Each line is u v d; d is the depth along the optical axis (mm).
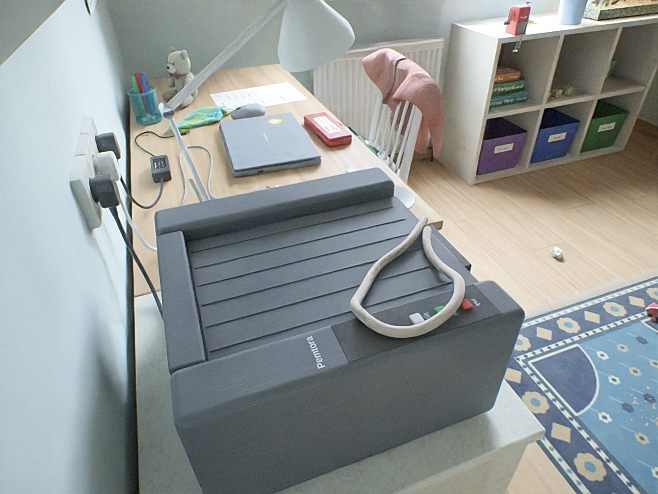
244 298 519
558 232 2115
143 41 1902
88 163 662
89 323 529
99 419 481
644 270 1881
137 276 803
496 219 2216
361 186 672
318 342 431
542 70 2292
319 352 421
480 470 551
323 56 710
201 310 505
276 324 485
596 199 2339
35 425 333
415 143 1558
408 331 425
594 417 1344
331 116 1398
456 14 2322
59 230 501
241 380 398
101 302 606
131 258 930
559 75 2639
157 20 1876
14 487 285
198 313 485
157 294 745
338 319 488
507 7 2400
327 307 503
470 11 2339
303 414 418
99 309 588
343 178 692
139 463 528
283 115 1349
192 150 1225
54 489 339
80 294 521
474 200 2364
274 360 415
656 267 1895
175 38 1937
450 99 2481
